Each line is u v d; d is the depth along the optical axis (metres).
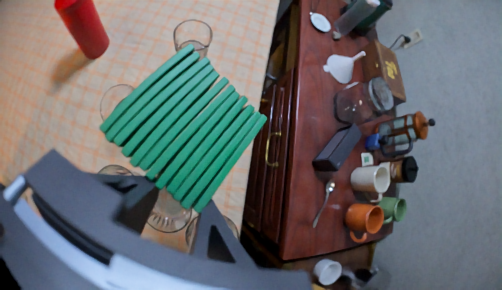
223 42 0.458
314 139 0.528
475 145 0.390
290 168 0.483
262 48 0.504
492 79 0.352
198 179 0.081
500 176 0.271
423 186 0.542
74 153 0.236
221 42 0.456
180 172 0.075
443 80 0.553
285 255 0.393
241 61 0.465
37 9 0.193
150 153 0.070
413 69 0.700
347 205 0.512
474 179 0.361
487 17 0.346
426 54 0.639
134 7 0.373
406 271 0.440
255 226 0.602
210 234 0.072
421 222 0.492
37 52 0.204
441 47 0.567
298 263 0.470
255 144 0.820
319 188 0.489
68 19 0.168
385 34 0.887
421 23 0.667
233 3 0.511
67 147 0.229
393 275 0.478
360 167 0.553
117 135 0.062
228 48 0.460
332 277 0.463
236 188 0.372
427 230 0.454
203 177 0.080
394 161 0.558
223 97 0.095
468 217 0.331
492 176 0.300
